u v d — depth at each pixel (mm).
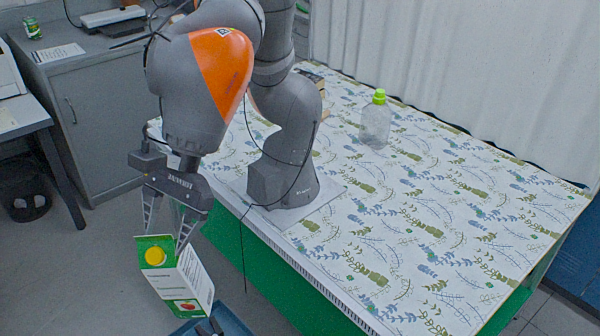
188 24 759
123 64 2311
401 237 1438
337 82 2260
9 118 2012
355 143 1844
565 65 1518
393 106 2083
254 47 841
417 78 2011
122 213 2593
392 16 1957
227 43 664
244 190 1590
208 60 654
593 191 1595
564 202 1581
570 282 2065
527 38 1590
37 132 2055
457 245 1415
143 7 2710
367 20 2068
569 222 1504
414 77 2011
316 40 2392
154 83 675
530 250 1403
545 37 1530
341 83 2252
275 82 1224
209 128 691
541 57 1570
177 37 678
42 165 2627
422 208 1545
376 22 2047
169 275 764
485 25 1681
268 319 2066
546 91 1593
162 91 685
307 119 1323
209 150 711
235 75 674
